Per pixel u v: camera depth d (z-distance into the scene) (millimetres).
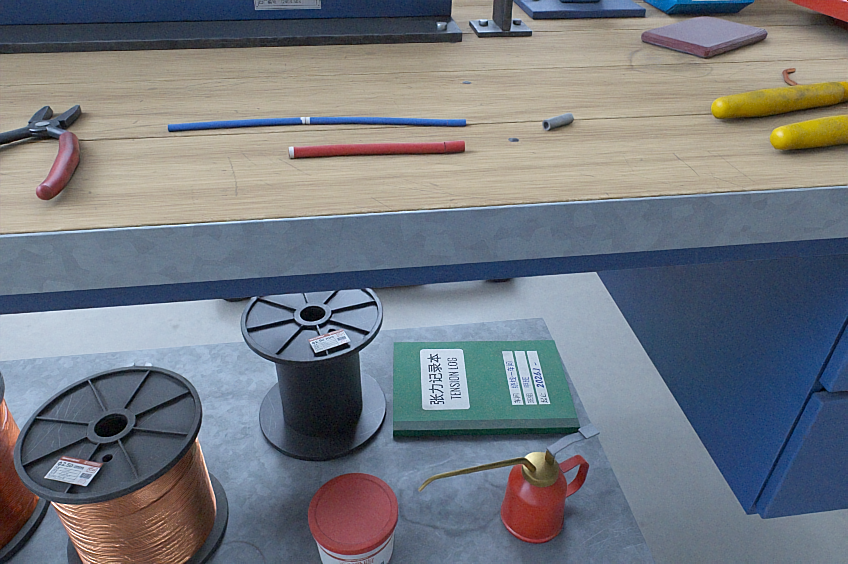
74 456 713
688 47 646
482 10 792
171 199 390
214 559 824
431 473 937
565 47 666
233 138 465
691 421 773
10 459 815
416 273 441
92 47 630
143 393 792
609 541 852
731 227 421
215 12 689
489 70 604
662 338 831
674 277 789
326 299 945
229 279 390
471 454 966
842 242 480
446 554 834
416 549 839
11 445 821
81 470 691
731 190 410
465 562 825
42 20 670
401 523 870
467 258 406
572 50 657
